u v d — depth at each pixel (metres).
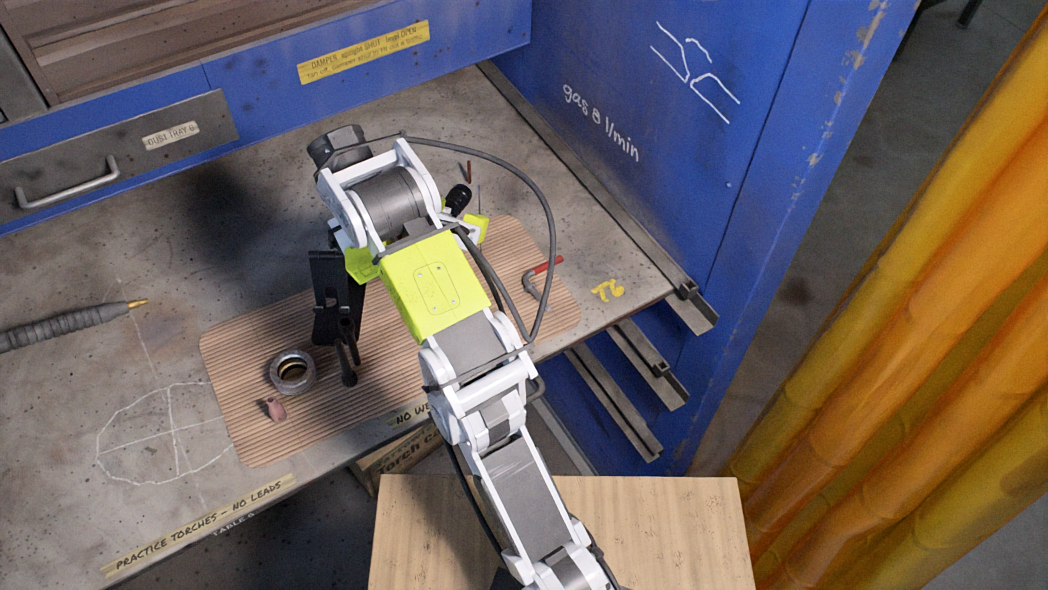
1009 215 2.494
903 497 1.930
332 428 1.004
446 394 0.630
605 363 1.575
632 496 0.925
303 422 1.008
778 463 1.974
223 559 1.798
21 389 1.030
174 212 1.216
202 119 1.030
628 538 0.896
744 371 2.129
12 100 0.887
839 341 2.195
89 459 0.975
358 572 1.789
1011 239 2.409
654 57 1.000
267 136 1.110
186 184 1.251
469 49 1.199
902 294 2.297
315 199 1.239
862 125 2.724
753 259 0.993
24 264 1.149
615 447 1.730
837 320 2.237
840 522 1.889
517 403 0.694
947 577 1.819
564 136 1.309
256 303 1.120
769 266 0.989
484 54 1.224
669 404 1.323
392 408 1.023
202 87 1.000
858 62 0.728
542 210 1.239
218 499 0.950
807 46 0.770
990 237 2.437
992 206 2.515
